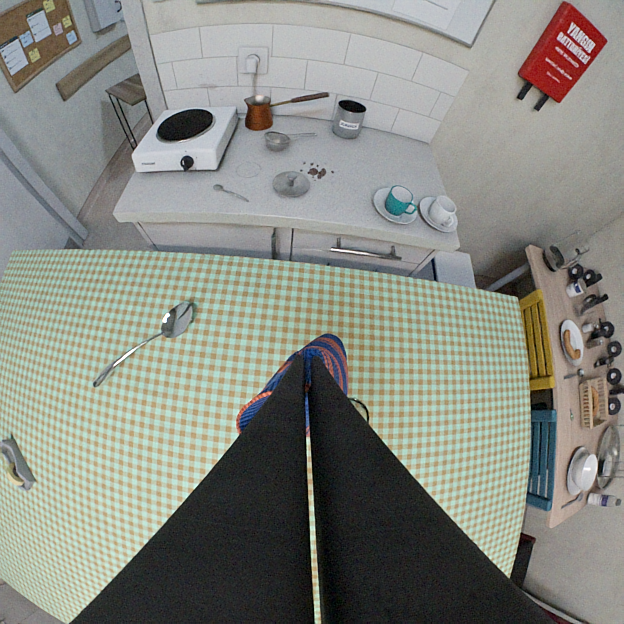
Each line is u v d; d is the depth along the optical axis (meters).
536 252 0.878
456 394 0.604
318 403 0.066
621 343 0.756
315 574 0.420
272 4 0.339
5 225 0.656
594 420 0.662
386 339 0.626
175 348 0.551
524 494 0.527
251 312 0.603
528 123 0.543
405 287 0.681
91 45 0.759
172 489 0.448
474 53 0.395
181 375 0.534
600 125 0.406
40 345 0.483
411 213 0.565
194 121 0.518
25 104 0.555
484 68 0.427
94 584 0.292
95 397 0.480
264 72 0.523
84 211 1.408
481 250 1.318
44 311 0.513
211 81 0.540
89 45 0.743
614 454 0.624
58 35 0.463
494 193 0.893
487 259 1.399
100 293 0.560
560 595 0.499
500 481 0.537
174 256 0.621
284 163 0.600
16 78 0.395
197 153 0.504
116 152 1.580
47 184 0.976
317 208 0.563
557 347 0.740
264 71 0.520
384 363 0.606
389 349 0.619
